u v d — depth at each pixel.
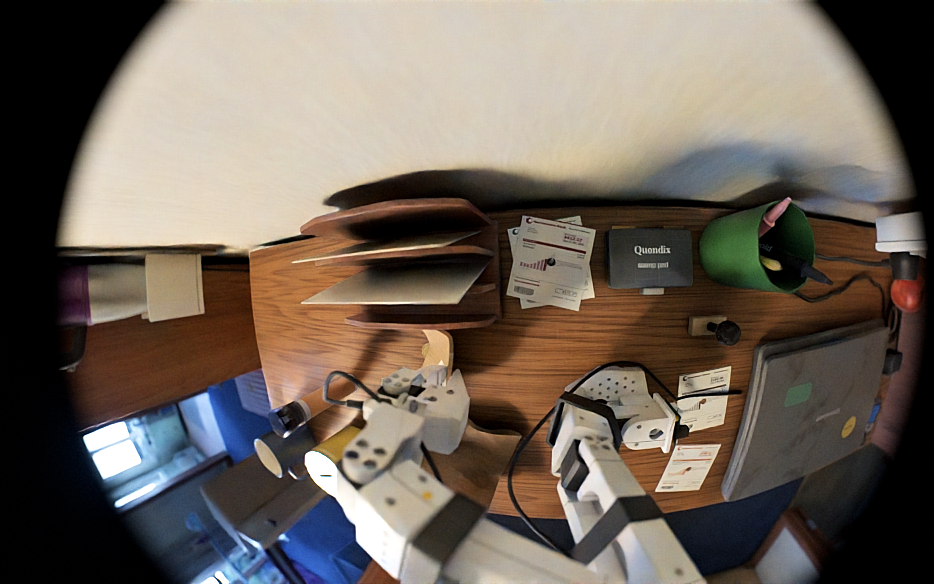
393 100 0.095
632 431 0.203
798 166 0.110
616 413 0.222
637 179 0.204
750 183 0.168
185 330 0.363
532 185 0.234
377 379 0.342
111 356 0.181
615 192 0.248
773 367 0.198
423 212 0.200
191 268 0.300
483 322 0.251
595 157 0.166
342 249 0.262
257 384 1.588
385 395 0.180
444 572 0.077
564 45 0.067
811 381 0.181
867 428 0.147
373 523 0.079
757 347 0.222
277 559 2.010
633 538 0.083
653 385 0.265
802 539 0.513
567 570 0.066
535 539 1.186
